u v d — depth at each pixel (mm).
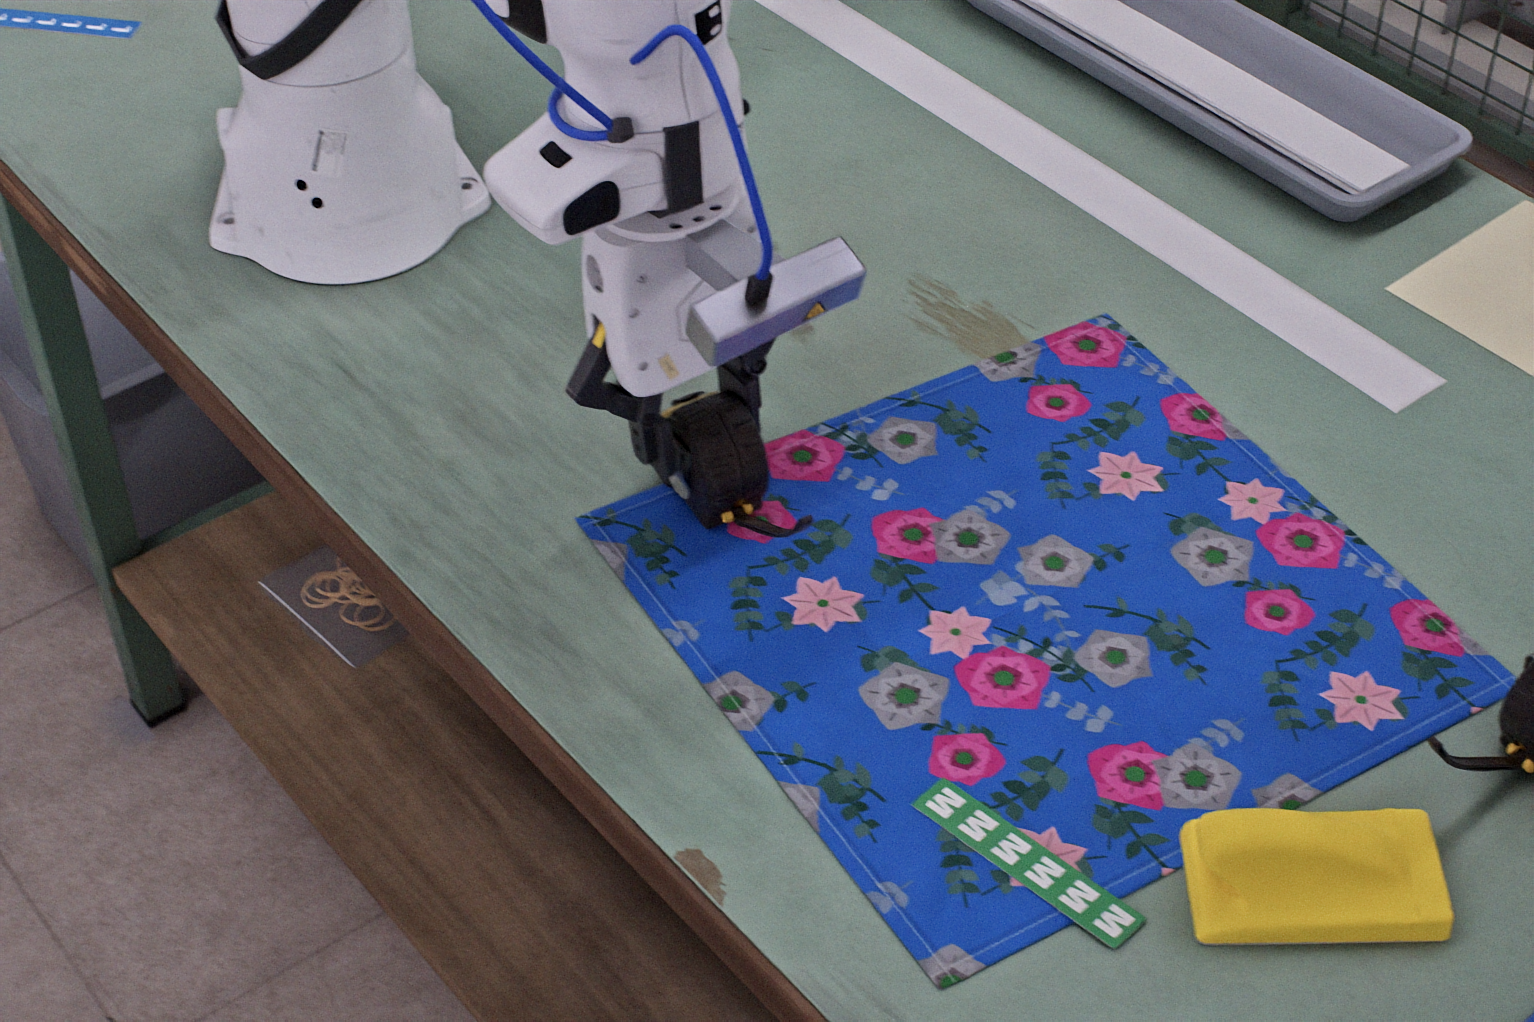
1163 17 1688
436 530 1270
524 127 1577
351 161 1395
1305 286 1443
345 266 1433
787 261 1094
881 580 1239
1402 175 1485
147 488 2200
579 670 1191
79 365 1880
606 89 1068
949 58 1647
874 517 1277
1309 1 2980
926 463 1311
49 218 1498
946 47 1658
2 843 2063
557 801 1822
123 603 2059
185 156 1552
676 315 1166
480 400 1355
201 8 1704
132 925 1995
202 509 2268
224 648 1947
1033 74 1631
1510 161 2911
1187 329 1408
